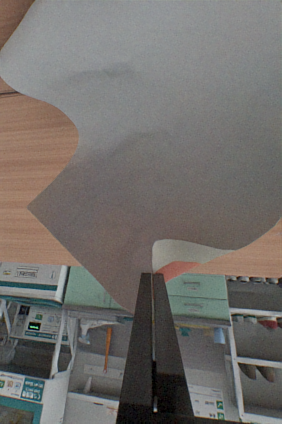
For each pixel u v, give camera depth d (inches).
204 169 5.80
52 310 86.08
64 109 10.39
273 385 69.51
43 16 6.31
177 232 5.34
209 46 5.66
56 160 13.76
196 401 70.96
